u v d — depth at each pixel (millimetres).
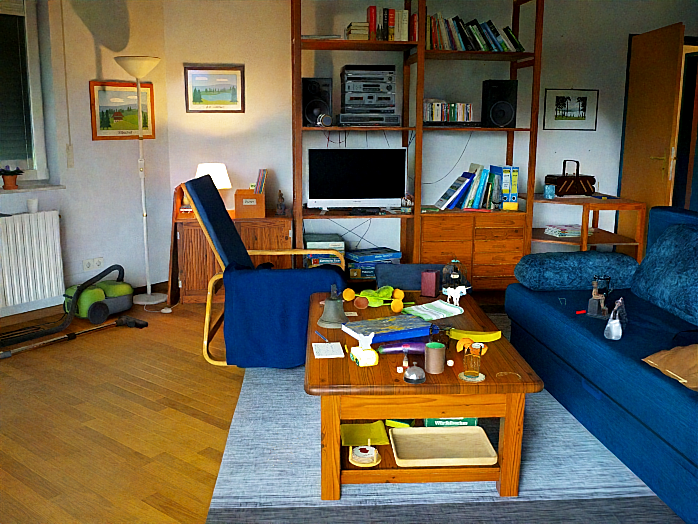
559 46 5367
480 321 2906
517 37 5184
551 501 2323
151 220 5123
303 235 5140
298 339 3560
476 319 2936
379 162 4919
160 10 4935
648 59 5085
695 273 2893
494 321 4458
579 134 5535
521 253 5047
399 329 2703
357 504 2308
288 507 2287
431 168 5442
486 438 2485
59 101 4417
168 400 3179
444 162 5445
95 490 2386
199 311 4682
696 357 2141
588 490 2391
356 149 4879
